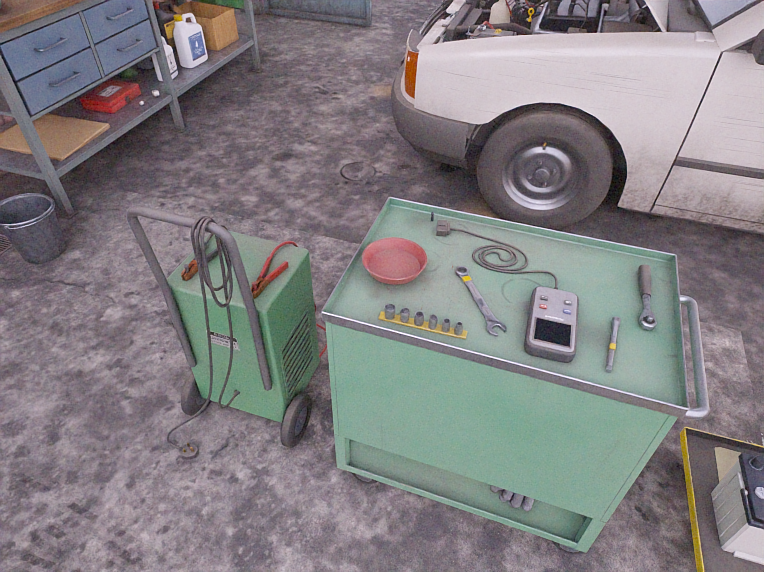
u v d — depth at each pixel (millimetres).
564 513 1540
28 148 2726
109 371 2042
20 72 2329
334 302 1224
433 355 1148
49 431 1857
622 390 1059
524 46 2185
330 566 1553
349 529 1627
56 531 1620
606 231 2708
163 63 3112
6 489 1710
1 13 2256
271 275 1489
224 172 3063
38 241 2396
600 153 2338
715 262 2543
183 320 1568
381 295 1242
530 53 2177
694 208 2365
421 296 1242
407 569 1548
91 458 1787
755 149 2109
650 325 1163
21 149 2718
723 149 2145
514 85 2263
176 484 1724
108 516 1652
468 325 1178
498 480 1382
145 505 1675
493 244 1383
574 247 1378
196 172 3058
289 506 1676
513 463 1310
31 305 2288
